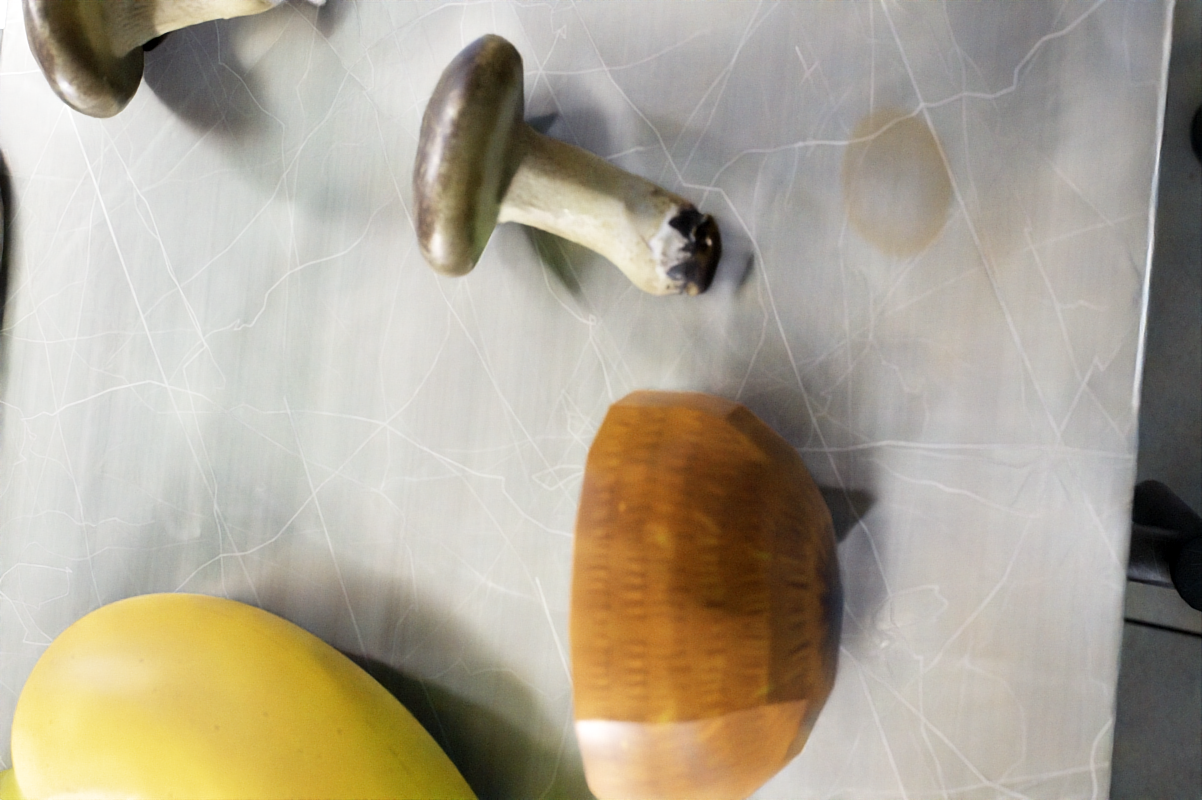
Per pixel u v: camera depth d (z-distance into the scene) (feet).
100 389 0.822
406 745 0.643
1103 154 0.608
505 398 0.716
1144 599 3.285
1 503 0.845
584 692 0.497
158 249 0.812
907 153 0.642
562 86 0.715
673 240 0.625
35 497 0.835
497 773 0.703
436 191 0.615
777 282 0.662
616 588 0.495
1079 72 0.614
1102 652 0.594
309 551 0.757
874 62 0.651
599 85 0.706
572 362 0.702
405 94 0.752
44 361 0.840
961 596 0.619
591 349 0.698
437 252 0.626
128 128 0.827
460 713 0.714
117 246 0.824
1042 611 0.605
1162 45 0.602
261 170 0.786
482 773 0.706
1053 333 0.611
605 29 0.707
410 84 0.751
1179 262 3.304
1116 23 0.609
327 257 0.765
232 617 0.682
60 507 0.827
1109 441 0.599
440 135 0.620
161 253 0.811
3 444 0.848
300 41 0.782
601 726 0.497
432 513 0.728
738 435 0.537
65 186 0.843
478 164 0.622
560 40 0.717
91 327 0.827
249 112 0.792
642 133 0.695
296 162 0.777
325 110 0.772
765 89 0.671
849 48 0.656
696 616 0.488
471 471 0.721
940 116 0.637
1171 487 3.278
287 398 0.769
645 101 0.696
